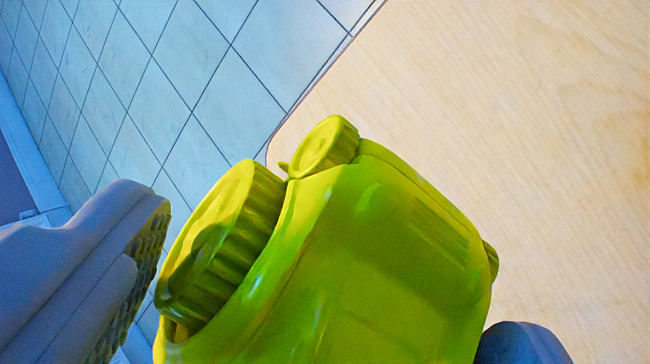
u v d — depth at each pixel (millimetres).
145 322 2029
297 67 1197
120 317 64
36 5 2036
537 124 223
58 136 2145
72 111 1995
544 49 213
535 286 242
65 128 2077
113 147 1832
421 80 255
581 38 201
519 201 238
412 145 268
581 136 212
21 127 2365
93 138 1922
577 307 230
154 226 68
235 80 1337
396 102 267
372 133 281
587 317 228
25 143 2322
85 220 57
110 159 1869
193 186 1566
